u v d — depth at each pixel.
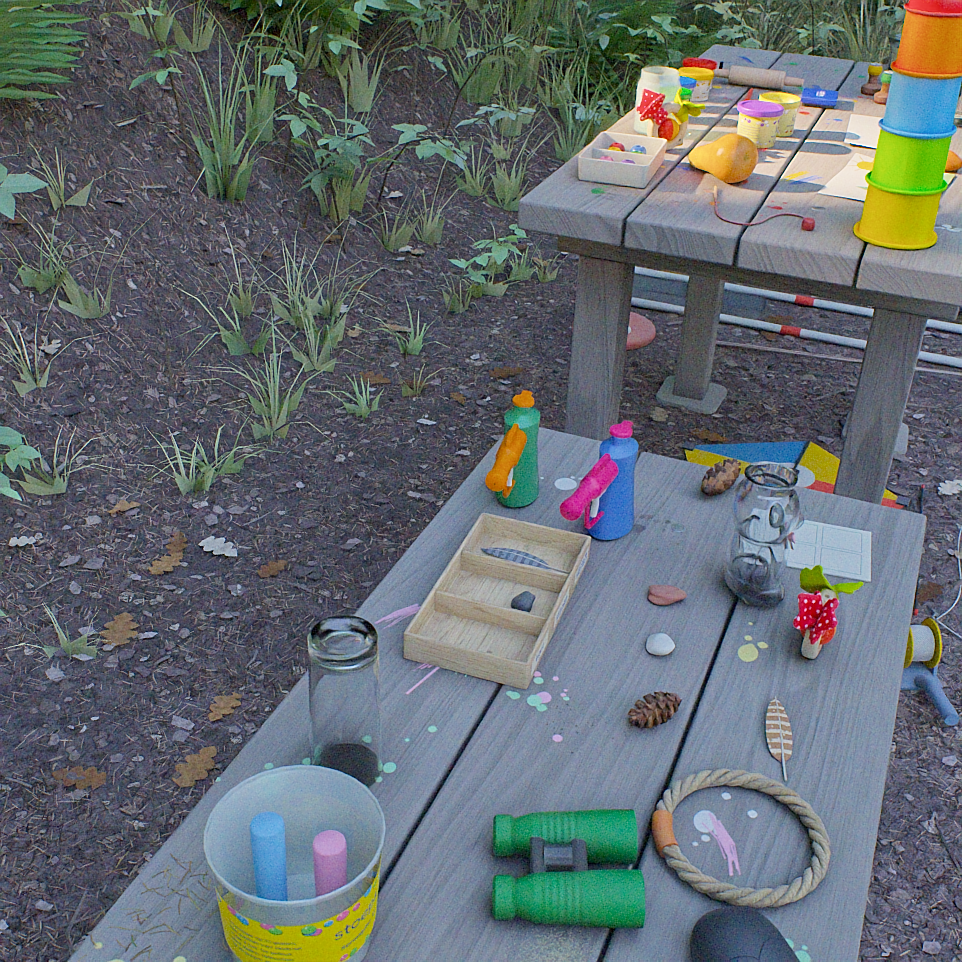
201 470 2.366
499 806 1.033
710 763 1.087
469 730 1.117
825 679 1.194
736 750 1.103
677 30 4.737
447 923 0.928
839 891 0.969
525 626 1.225
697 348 2.676
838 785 1.070
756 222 1.547
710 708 1.151
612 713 1.139
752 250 1.507
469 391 2.735
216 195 2.940
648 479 1.515
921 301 1.587
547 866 0.940
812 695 1.173
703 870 0.982
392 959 0.898
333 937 0.840
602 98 4.628
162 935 0.909
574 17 4.921
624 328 1.818
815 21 5.400
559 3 4.799
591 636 1.239
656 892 0.961
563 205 1.586
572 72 4.622
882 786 1.072
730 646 1.233
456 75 4.087
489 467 1.526
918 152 1.429
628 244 1.569
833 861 0.995
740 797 1.053
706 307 2.623
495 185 3.780
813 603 1.167
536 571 1.288
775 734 1.113
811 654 1.194
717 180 1.708
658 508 1.457
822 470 2.487
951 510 2.372
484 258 3.119
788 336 3.069
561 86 4.506
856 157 1.812
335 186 3.200
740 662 1.212
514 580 1.303
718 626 1.261
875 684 1.190
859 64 2.426
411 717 1.125
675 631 1.251
